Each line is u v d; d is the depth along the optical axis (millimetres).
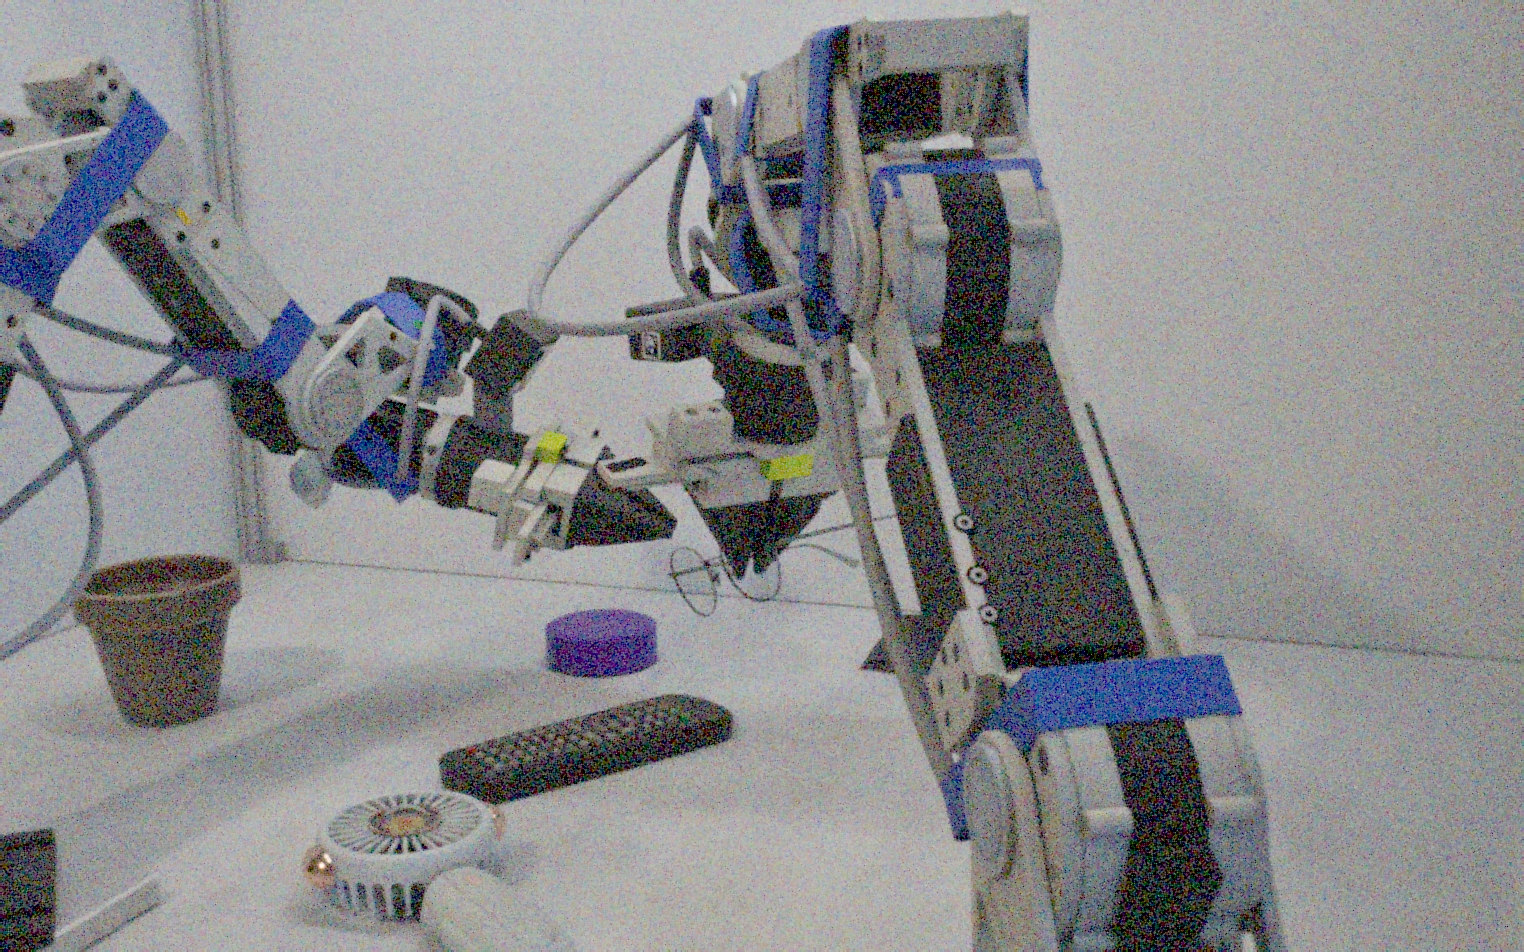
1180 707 506
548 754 1002
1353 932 771
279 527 1589
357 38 1465
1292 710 1060
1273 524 1187
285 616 1395
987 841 527
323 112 1493
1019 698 516
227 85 1528
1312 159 1139
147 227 963
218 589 1122
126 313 1445
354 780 1021
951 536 577
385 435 1064
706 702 1084
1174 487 1214
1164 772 495
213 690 1152
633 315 1003
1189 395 1199
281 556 1584
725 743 1052
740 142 831
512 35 1396
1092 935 503
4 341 835
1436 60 1096
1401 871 830
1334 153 1132
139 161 879
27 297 844
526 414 1448
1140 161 1189
